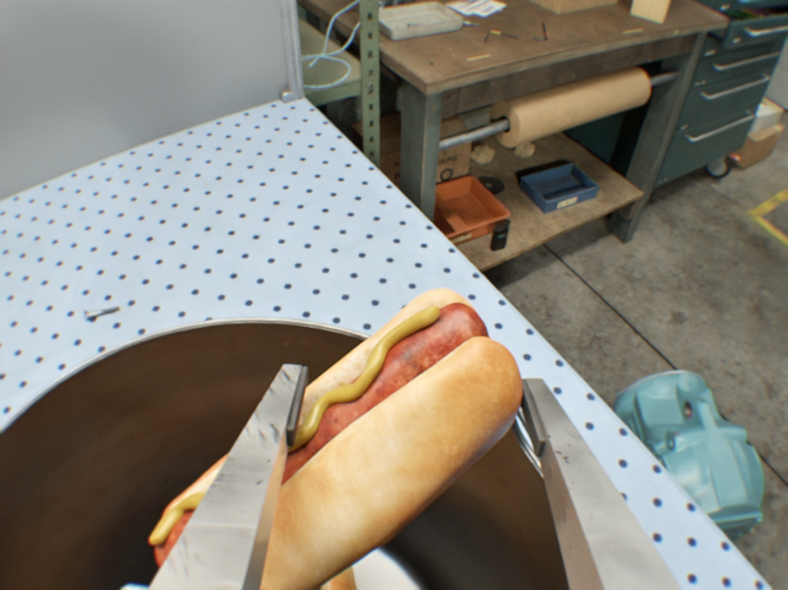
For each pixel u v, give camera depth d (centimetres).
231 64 83.9
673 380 122.6
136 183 77.8
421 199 121.7
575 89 126.3
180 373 33.7
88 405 31.0
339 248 69.0
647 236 198.9
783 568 118.6
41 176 77.7
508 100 121.0
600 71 124.4
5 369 56.0
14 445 27.6
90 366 29.9
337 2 122.4
